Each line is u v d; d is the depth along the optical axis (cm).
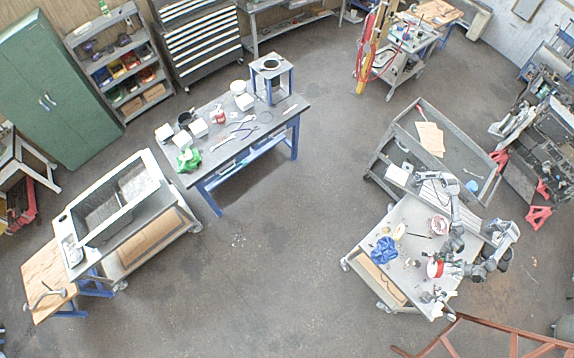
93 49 224.3
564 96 171.1
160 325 191.6
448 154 176.2
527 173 270.2
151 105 307.6
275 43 383.7
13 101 157.4
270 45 380.8
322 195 256.0
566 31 276.6
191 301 204.2
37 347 162.8
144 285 208.4
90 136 254.8
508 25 370.4
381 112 312.0
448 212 152.1
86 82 223.0
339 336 191.3
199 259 223.4
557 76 235.9
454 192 118.3
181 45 263.2
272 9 363.4
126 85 279.3
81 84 206.1
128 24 231.4
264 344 188.3
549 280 198.3
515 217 239.7
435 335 186.1
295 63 357.1
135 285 207.7
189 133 187.0
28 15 141.0
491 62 396.4
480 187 162.3
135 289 205.9
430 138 181.9
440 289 131.3
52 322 178.8
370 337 189.8
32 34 137.7
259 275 217.8
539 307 185.3
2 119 183.3
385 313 199.6
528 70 374.3
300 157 277.5
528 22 329.2
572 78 274.2
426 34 269.4
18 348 157.7
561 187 197.1
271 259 225.0
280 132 207.1
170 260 221.6
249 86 211.4
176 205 176.1
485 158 171.6
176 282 211.9
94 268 212.2
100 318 188.5
